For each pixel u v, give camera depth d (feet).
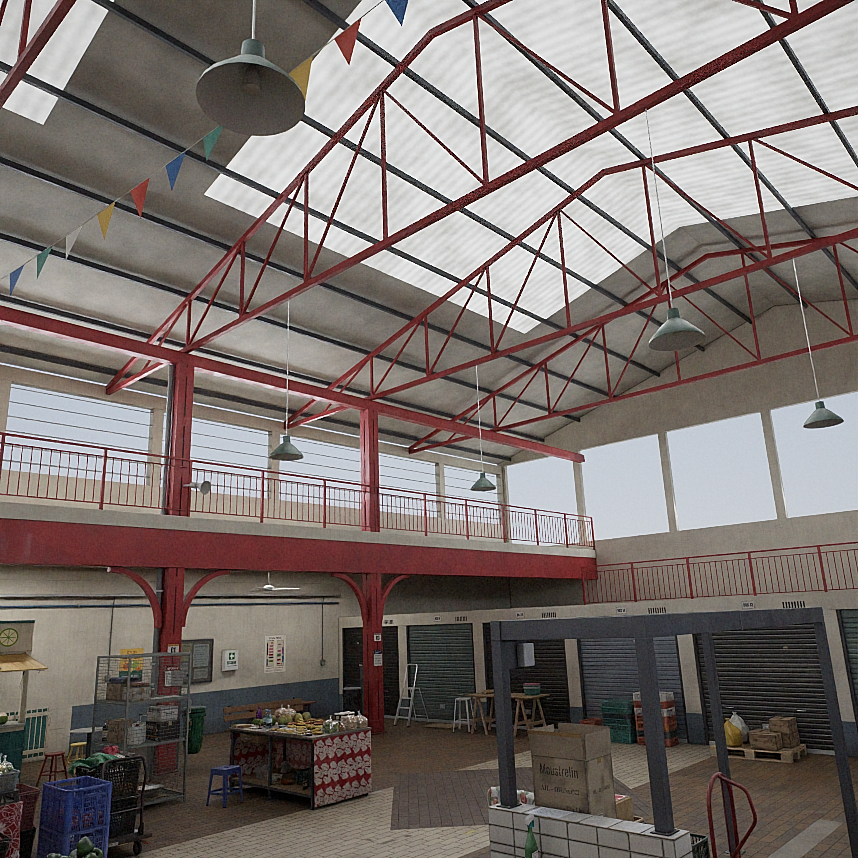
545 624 15.337
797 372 64.362
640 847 12.983
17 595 44.799
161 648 40.166
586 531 76.492
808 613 20.945
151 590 40.355
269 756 32.155
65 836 21.167
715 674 23.674
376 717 49.788
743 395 67.303
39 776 36.842
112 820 24.440
